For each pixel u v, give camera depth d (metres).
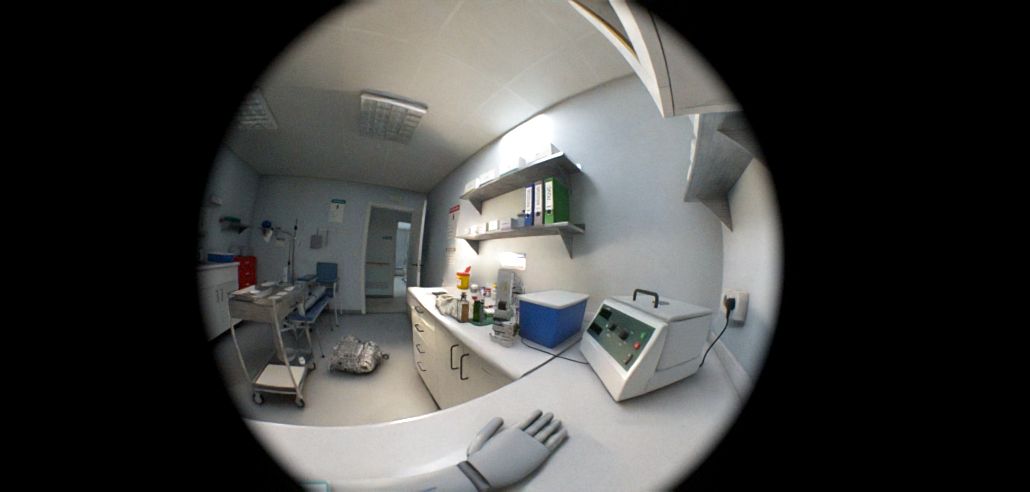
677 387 0.179
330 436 0.093
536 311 0.580
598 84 0.647
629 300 0.396
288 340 1.007
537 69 0.670
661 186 0.511
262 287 0.526
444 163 2.147
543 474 0.105
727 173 0.134
